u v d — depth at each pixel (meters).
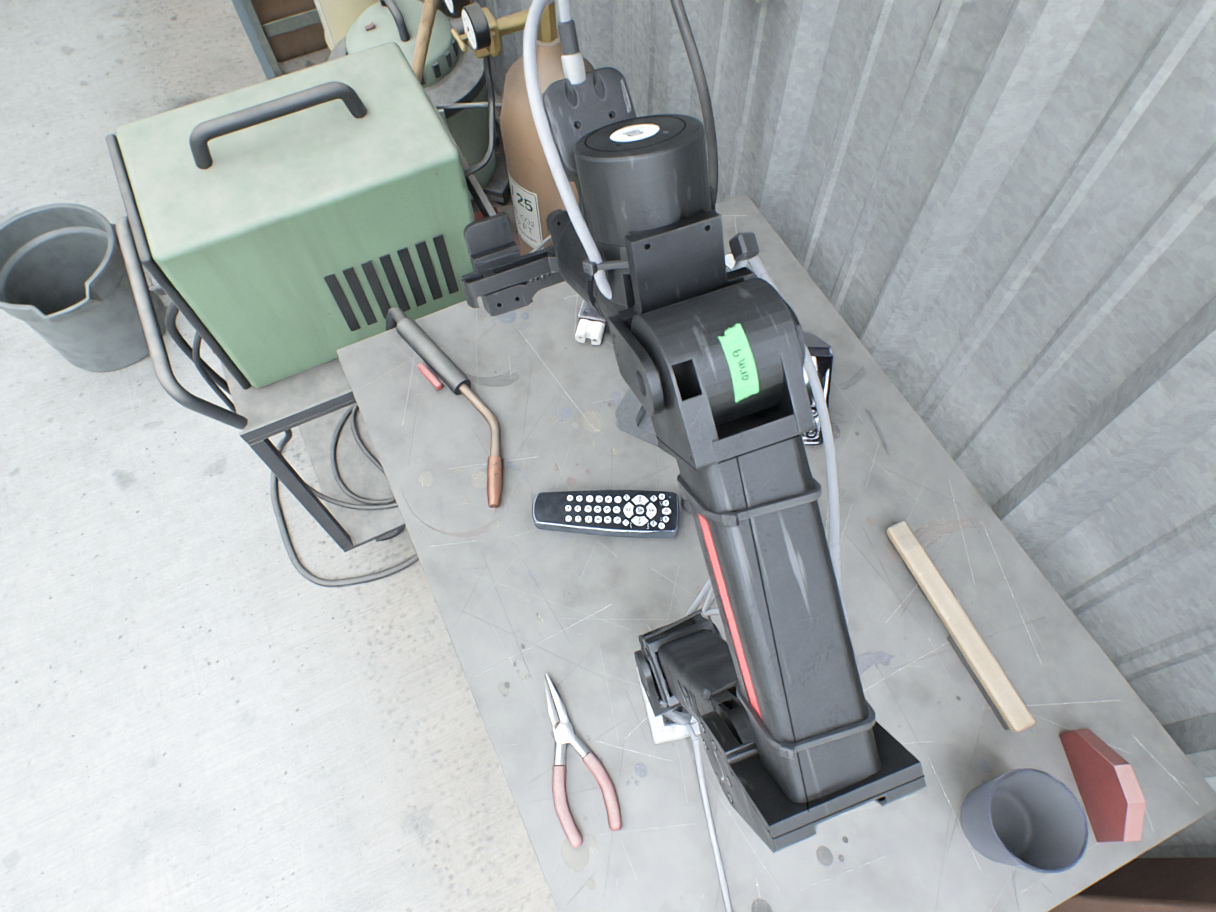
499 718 0.836
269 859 1.555
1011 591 0.887
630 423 0.964
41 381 2.077
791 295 1.081
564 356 1.043
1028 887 0.756
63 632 1.771
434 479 0.965
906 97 0.882
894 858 0.769
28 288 2.015
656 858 0.773
